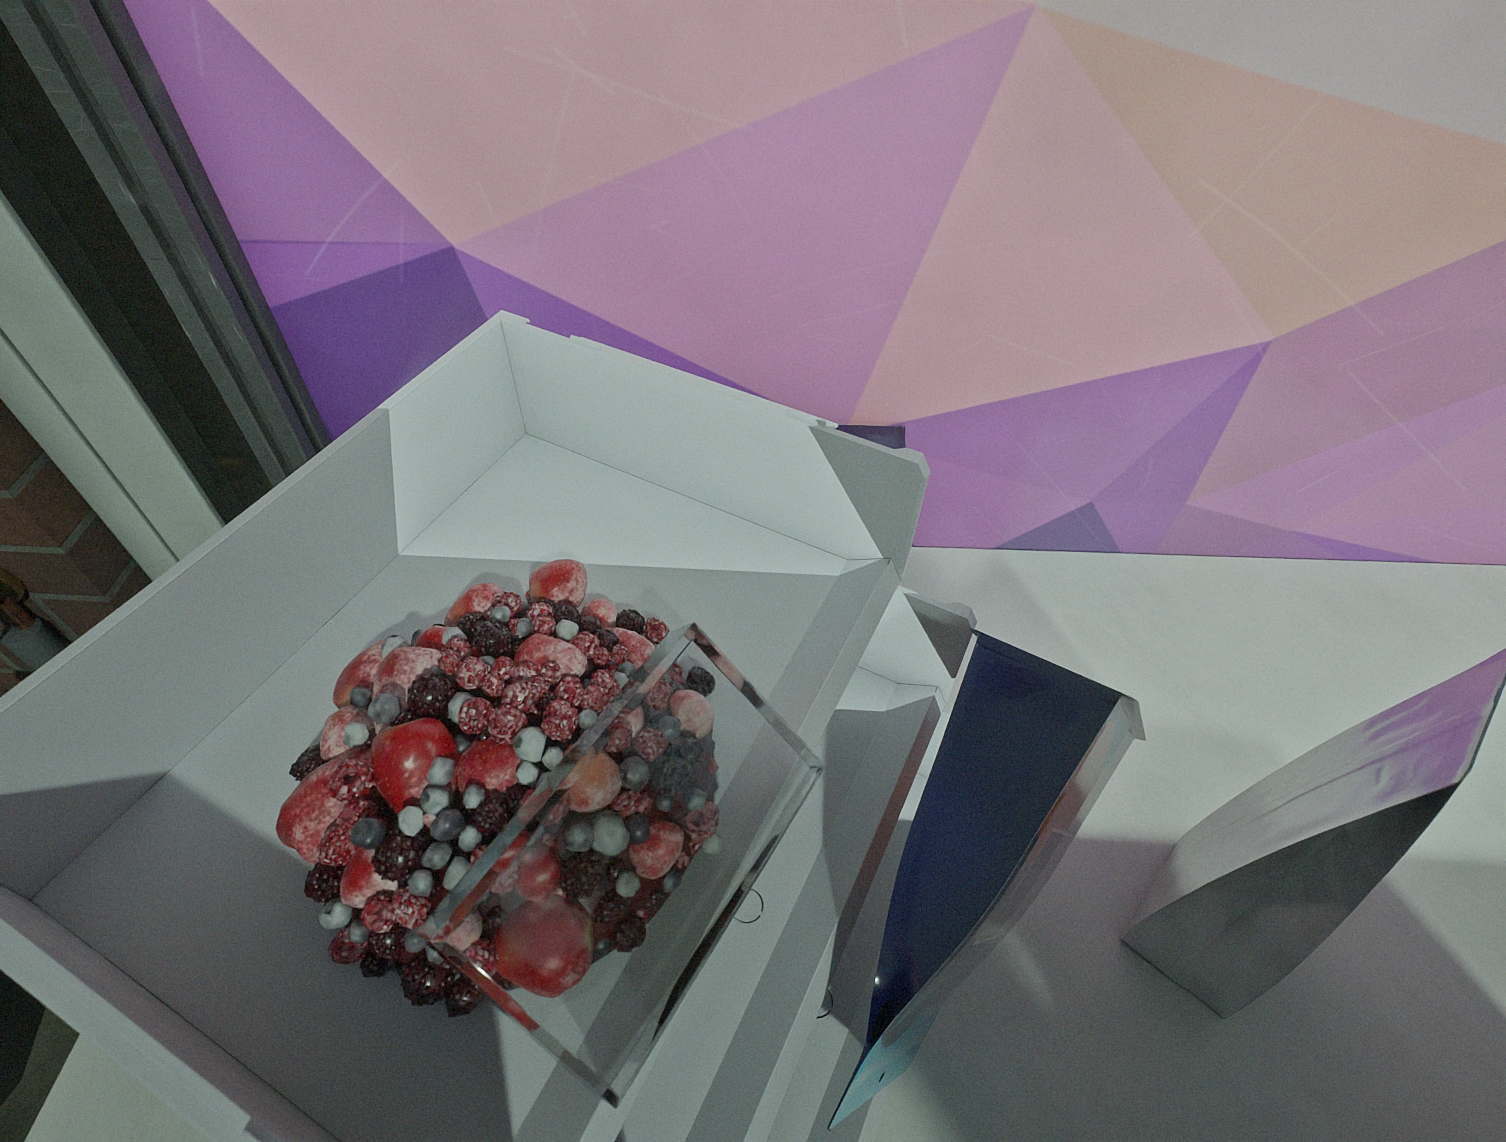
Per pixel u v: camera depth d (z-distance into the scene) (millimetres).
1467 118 461
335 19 443
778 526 477
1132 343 573
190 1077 229
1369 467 650
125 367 708
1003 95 458
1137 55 442
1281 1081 471
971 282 543
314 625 429
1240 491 673
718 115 471
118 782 358
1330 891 397
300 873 349
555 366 478
